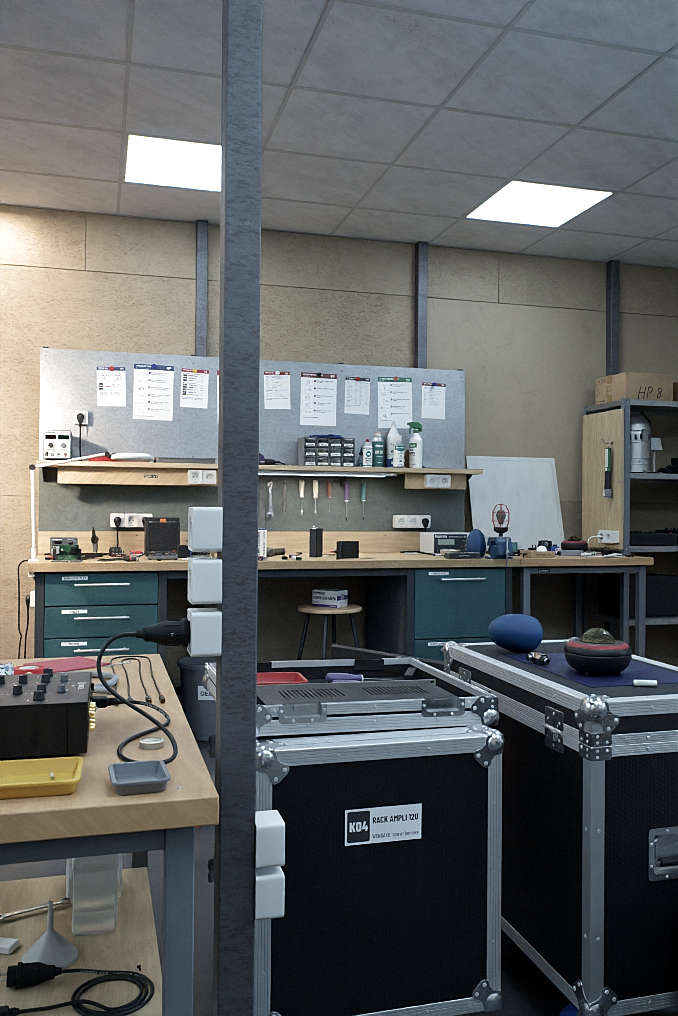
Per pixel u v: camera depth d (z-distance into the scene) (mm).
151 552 4228
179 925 1216
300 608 4430
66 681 1532
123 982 1722
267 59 3103
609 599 5242
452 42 2979
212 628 1413
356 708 1807
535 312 5460
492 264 5382
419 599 4401
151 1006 1640
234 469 1430
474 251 5349
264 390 4898
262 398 4895
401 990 1748
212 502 4817
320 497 4984
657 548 5092
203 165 4071
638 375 5149
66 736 1370
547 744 1933
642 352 5667
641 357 5664
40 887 2146
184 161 4026
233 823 1427
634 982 1790
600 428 5238
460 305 5323
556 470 5494
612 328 5539
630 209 4621
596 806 1767
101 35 2953
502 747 1806
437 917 1770
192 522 1408
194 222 4881
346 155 3942
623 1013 1781
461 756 1786
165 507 4748
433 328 5274
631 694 1855
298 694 1907
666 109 3464
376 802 1736
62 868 2790
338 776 1715
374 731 1834
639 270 5664
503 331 5400
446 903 1775
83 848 1186
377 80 3248
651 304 5687
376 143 3810
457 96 3369
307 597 5055
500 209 4636
